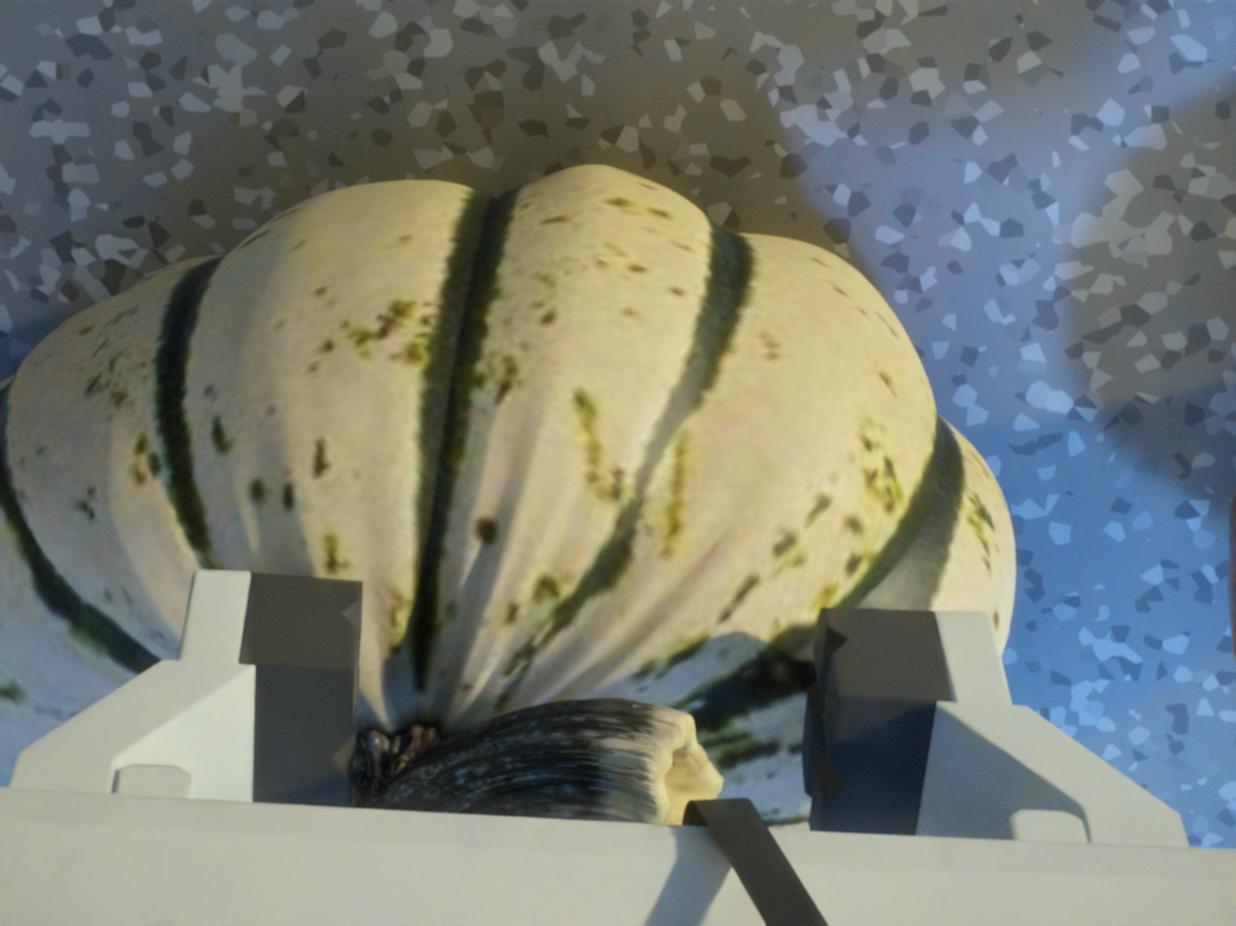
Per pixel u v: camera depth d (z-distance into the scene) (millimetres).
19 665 290
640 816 248
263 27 322
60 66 326
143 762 243
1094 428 339
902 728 260
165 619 279
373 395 277
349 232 293
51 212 335
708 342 283
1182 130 320
